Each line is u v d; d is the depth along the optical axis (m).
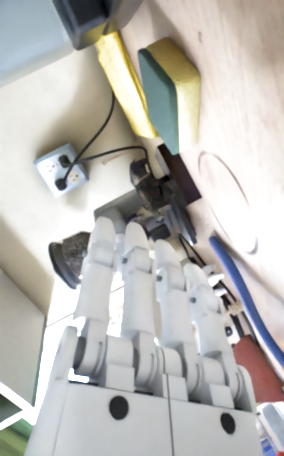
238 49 0.160
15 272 0.775
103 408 0.072
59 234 0.764
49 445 0.064
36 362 0.693
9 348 0.622
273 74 0.144
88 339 0.086
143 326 0.101
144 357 0.091
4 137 0.628
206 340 0.116
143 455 0.068
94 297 0.100
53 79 0.607
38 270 0.792
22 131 0.633
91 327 0.091
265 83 0.153
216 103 0.216
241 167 0.231
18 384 0.591
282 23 0.124
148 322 0.104
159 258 0.146
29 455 0.065
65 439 0.064
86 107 0.649
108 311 0.100
